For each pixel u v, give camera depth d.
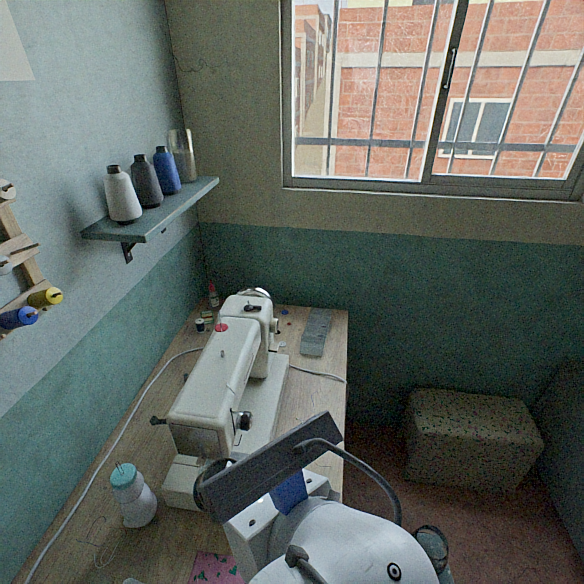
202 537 0.620
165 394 0.898
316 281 1.265
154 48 0.846
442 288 1.198
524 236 1.055
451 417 1.295
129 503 0.588
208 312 1.201
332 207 1.104
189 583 0.564
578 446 1.125
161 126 0.909
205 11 0.872
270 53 0.898
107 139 0.708
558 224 1.019
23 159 0.528
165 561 0.590
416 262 1.160
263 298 0.809
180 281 1.112
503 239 1.070
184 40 0.913
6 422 0.537
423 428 1.269
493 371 1.370
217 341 0.679
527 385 1.379
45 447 0.616
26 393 0.569
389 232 1.119
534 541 1.246
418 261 1.157
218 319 0.757
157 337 0.994
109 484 0.700
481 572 1.168
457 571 1.170
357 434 1.617
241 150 1.049
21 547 0.585
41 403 0.600
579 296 1.135
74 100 0.615
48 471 0.627
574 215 0.999
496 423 1.264
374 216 1.097
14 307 0.511
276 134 1.006
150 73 0.839
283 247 1.211
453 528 1.279
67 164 0.612
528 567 1.181
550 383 1.313
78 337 0.677
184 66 0.948
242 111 0.987
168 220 0.715
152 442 0.781
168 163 0.792
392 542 0.206
